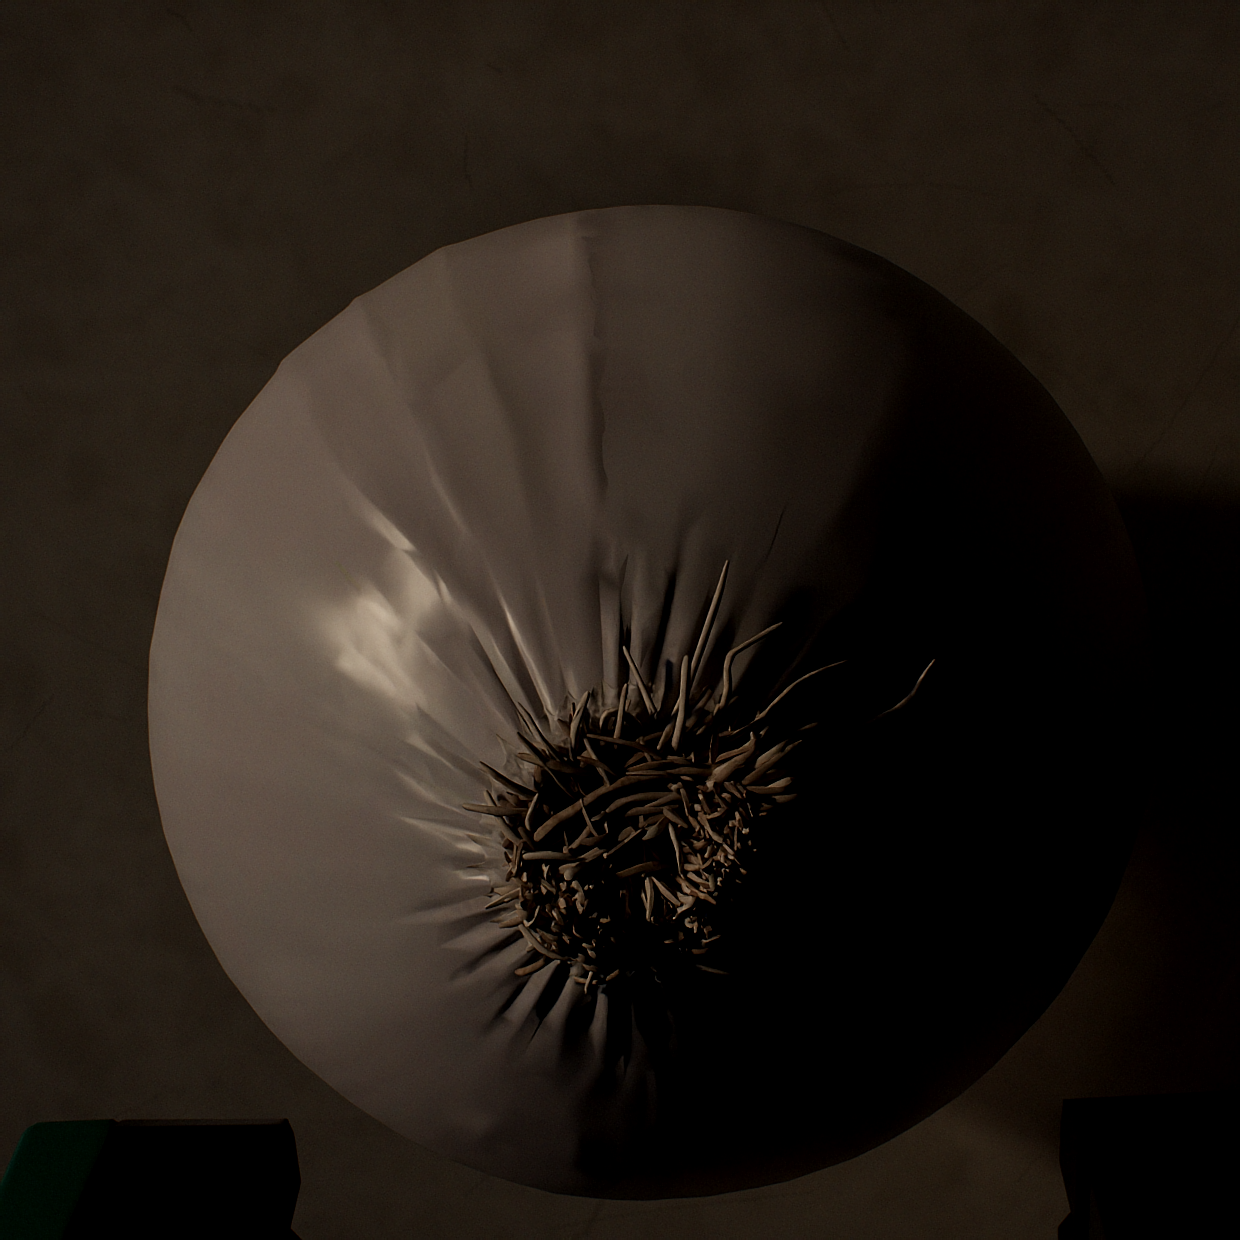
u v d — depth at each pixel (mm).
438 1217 266
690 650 183
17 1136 260
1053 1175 271
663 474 187
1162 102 254
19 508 250
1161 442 260
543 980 185
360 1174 264
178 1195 133
